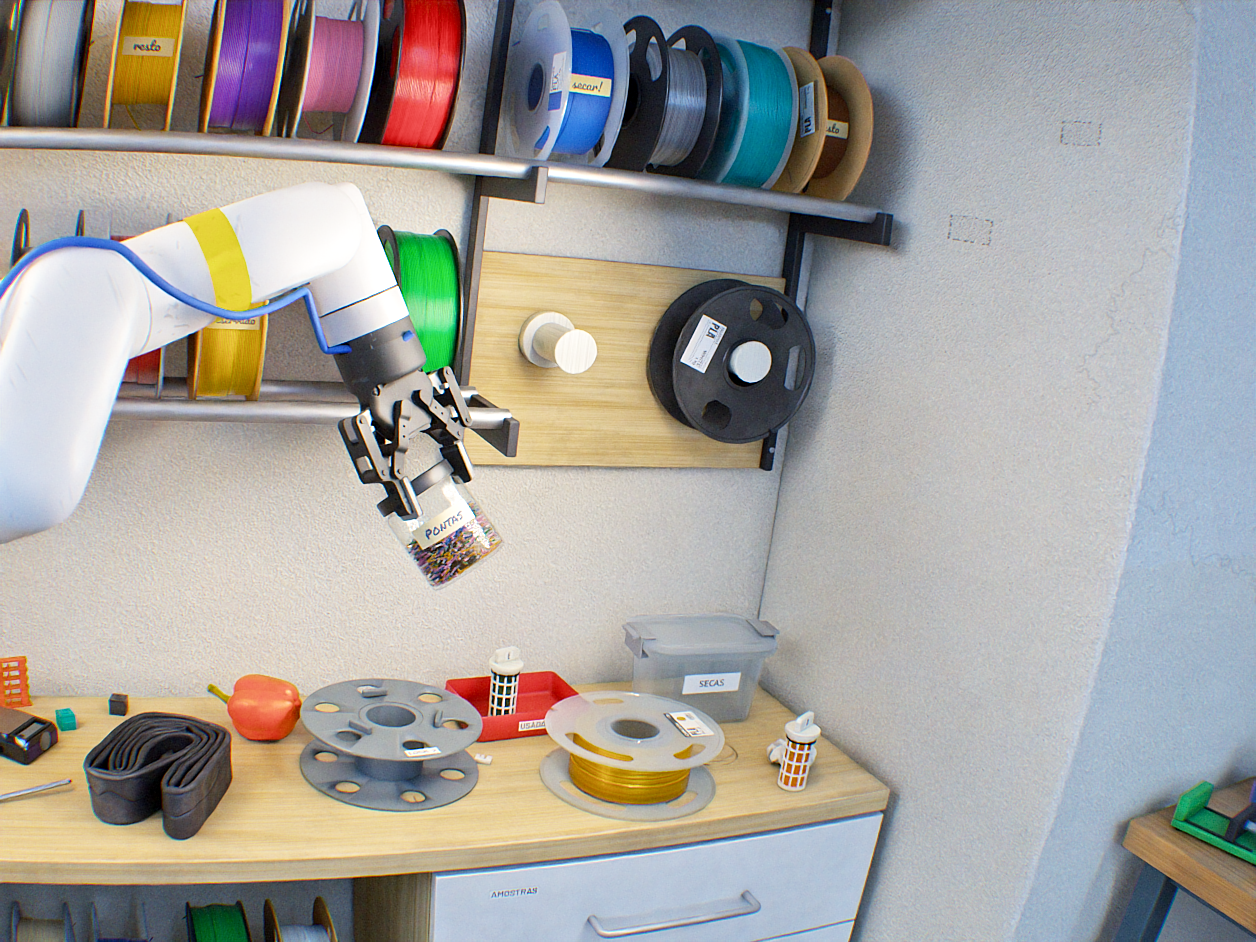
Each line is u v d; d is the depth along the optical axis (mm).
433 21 1081
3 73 1017
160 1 1149
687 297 1455
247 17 1023
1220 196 1002
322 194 865
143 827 1031
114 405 1058
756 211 1513
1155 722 1152
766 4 1445
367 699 1266
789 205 1303
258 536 1351
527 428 1436
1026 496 1181
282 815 1109
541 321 1393
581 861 1173
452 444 1061
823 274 1535
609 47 1195
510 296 1386
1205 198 993
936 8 1304
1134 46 1021
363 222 968
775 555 1631
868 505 1438
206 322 810
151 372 1083
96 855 963
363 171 1298
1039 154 1158
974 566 1253
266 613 1377
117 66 994
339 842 1078
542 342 1364
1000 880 1172
